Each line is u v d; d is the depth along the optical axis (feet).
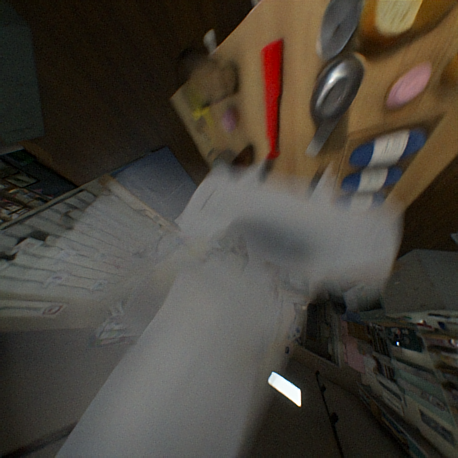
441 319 3.959
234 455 3.093
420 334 5.235
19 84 4.198
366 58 0.830
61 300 3.607
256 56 0.978
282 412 5.099
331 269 0.243
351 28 0.687
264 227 0.278
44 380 3.004
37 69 4.040
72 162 8.939
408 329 5.630
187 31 2.368
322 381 10.017
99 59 3.227
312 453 3.947
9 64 3.634
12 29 3.058
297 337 13.357
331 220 0.294
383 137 1.022
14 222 2.952
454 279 3.852
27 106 5.067
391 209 1.601
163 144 4.781
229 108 1.314
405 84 0.784
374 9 0.635
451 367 4.419
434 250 4.487
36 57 3.737
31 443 2.073
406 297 4.939
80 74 3.702
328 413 6.247
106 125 4.983
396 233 0.248
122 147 5.741
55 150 8.313
